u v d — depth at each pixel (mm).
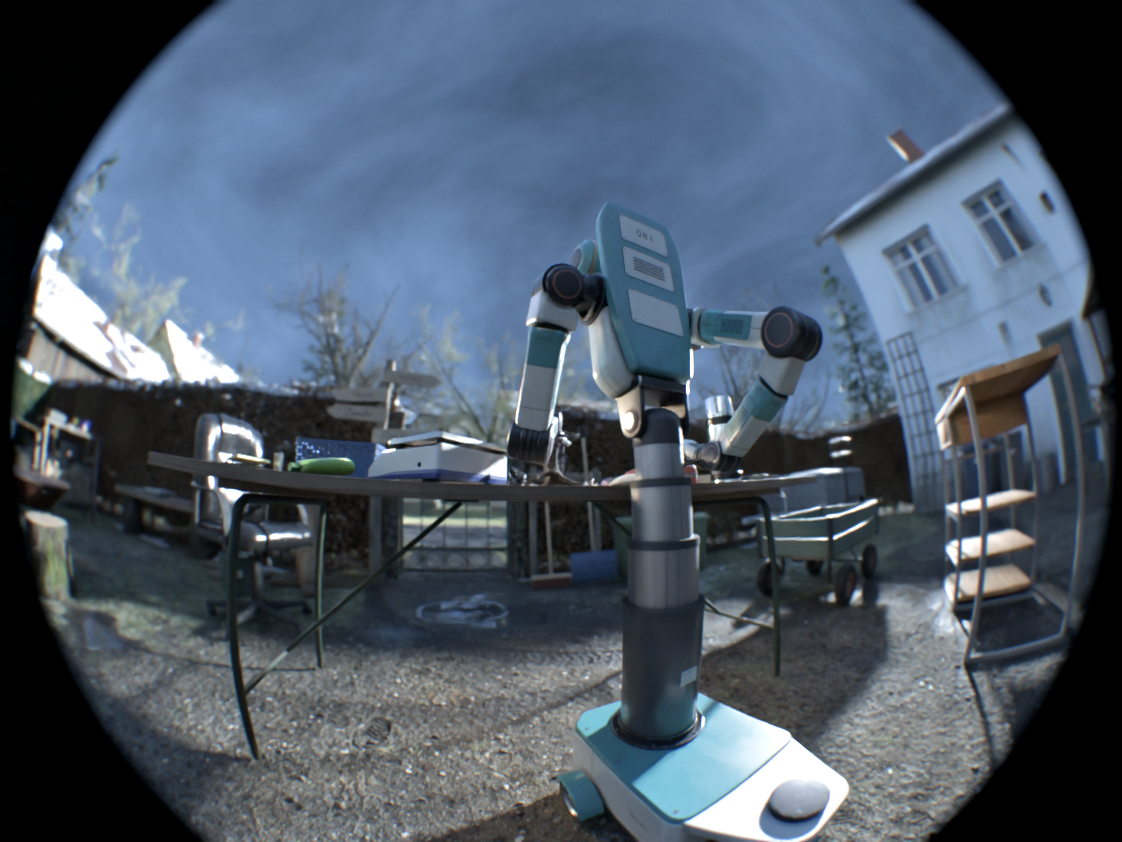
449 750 545
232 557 401
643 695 448
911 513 3048
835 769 265
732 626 1335
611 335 630
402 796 332
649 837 212
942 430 898
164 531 1627
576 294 626
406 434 2426
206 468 377
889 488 3521
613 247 650
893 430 3862
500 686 936
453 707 764
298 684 636
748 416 579
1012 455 1289
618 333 614
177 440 1744
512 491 597
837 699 521
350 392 2401
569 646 1319
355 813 229
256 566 1030
